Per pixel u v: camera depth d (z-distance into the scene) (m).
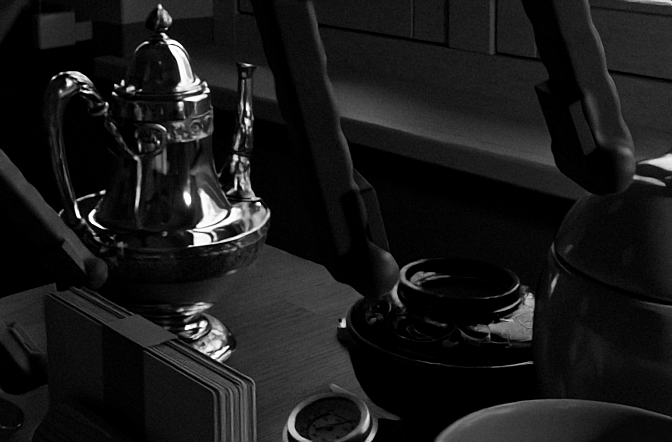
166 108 0.901
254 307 1.038
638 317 0.602
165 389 0.628
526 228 1.137
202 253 0.876
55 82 0.854
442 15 1.393
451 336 0.773
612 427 0.573
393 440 0.768
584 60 0.446
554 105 0.457
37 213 0.813
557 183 1.068
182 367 0.622
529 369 0.761
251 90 1.009
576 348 0.628
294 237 1.395
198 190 0.914
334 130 0.432
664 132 1.179
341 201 0.438
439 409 0.768
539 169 1.082
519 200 1.140
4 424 0.837
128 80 0.917
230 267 0.894
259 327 0.996
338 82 1.440
